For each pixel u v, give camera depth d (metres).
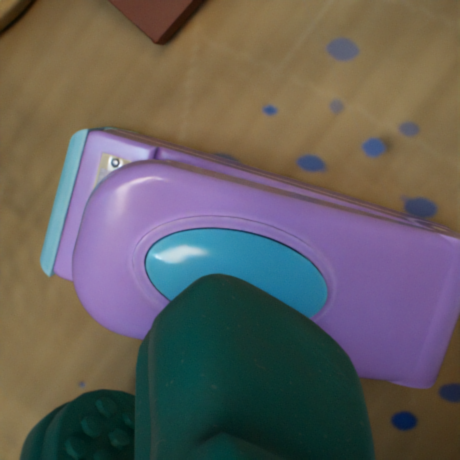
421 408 0.223
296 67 0.214
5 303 0.230
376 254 0.184
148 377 0.091
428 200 0.215
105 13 0.217
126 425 0.112
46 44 0.219
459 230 0.215
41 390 0.233
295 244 0.176
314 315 0.181
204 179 0.171
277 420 0.088
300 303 0.176
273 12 0.213
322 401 0.096
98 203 0.170
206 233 0.170
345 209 0.185
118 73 0.219
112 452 0.107
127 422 0.112
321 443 0.091
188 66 0.217
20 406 0.234
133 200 0.169
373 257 0.184
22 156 0.224
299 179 0.218
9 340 0.232
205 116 0.218
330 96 0.214
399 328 0.192
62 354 0.231
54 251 0.201
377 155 0.214
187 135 0.219
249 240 0.172
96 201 0.170
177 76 0.217
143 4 0.199
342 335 0.187
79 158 0.197
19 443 0.236
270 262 0.172
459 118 0.212
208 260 0.170
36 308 0.229
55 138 0.223
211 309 0.093
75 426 0.106
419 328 0.194
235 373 0.088
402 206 0.216
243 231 0.173
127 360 0.229
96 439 0.107
